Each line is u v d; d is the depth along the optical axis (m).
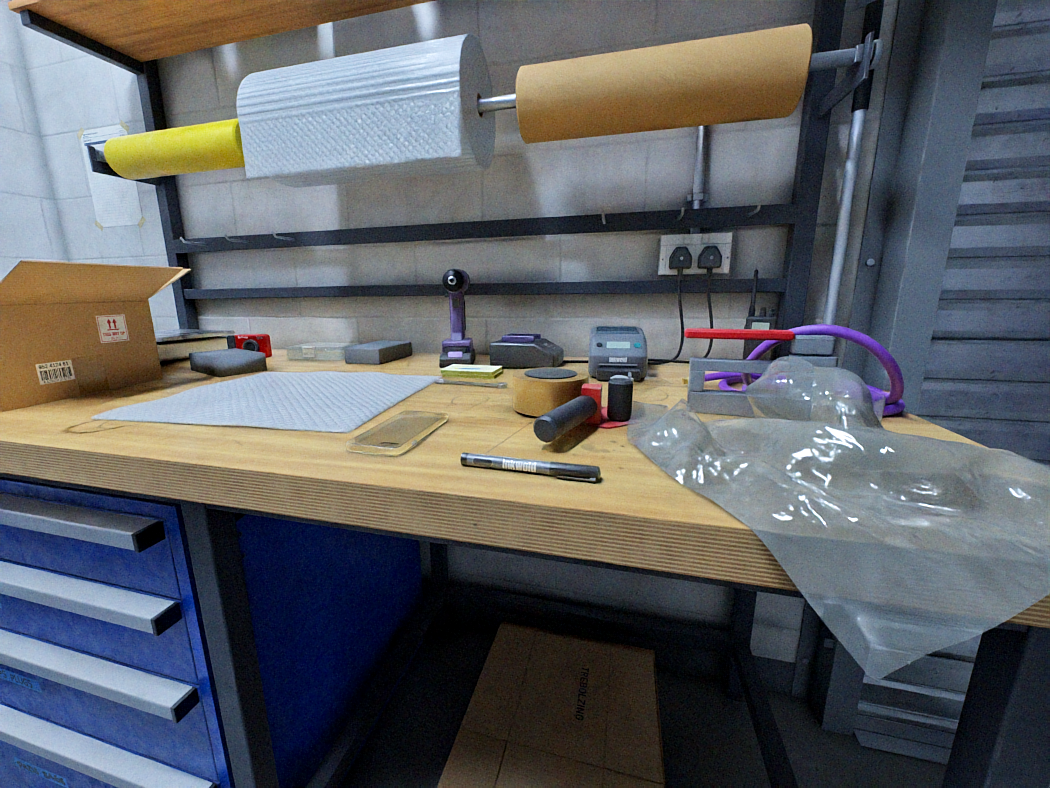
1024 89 0.771
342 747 0.858
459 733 0.887
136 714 0.695
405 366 1.012
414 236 1.118
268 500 0.431
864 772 0.973
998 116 0.790
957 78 0.753
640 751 0.848
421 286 1.149
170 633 0.626
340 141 0.849
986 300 0.844
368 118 0.825
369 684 1.050
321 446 0.492
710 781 0.959
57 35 1.039
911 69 0.828
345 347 1.060
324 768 0.820
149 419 0.605
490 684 0.996
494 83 1.034
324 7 1.001
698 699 1.151
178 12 1.008
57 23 1.036
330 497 0.409
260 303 1.347
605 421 0.561
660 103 0.748
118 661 0.682
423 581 1.347
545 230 1.029
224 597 0.564
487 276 1.139
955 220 0.832
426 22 1.045
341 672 0.937
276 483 0.424
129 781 0.682
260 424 0.578
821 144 0.856
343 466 0.435
